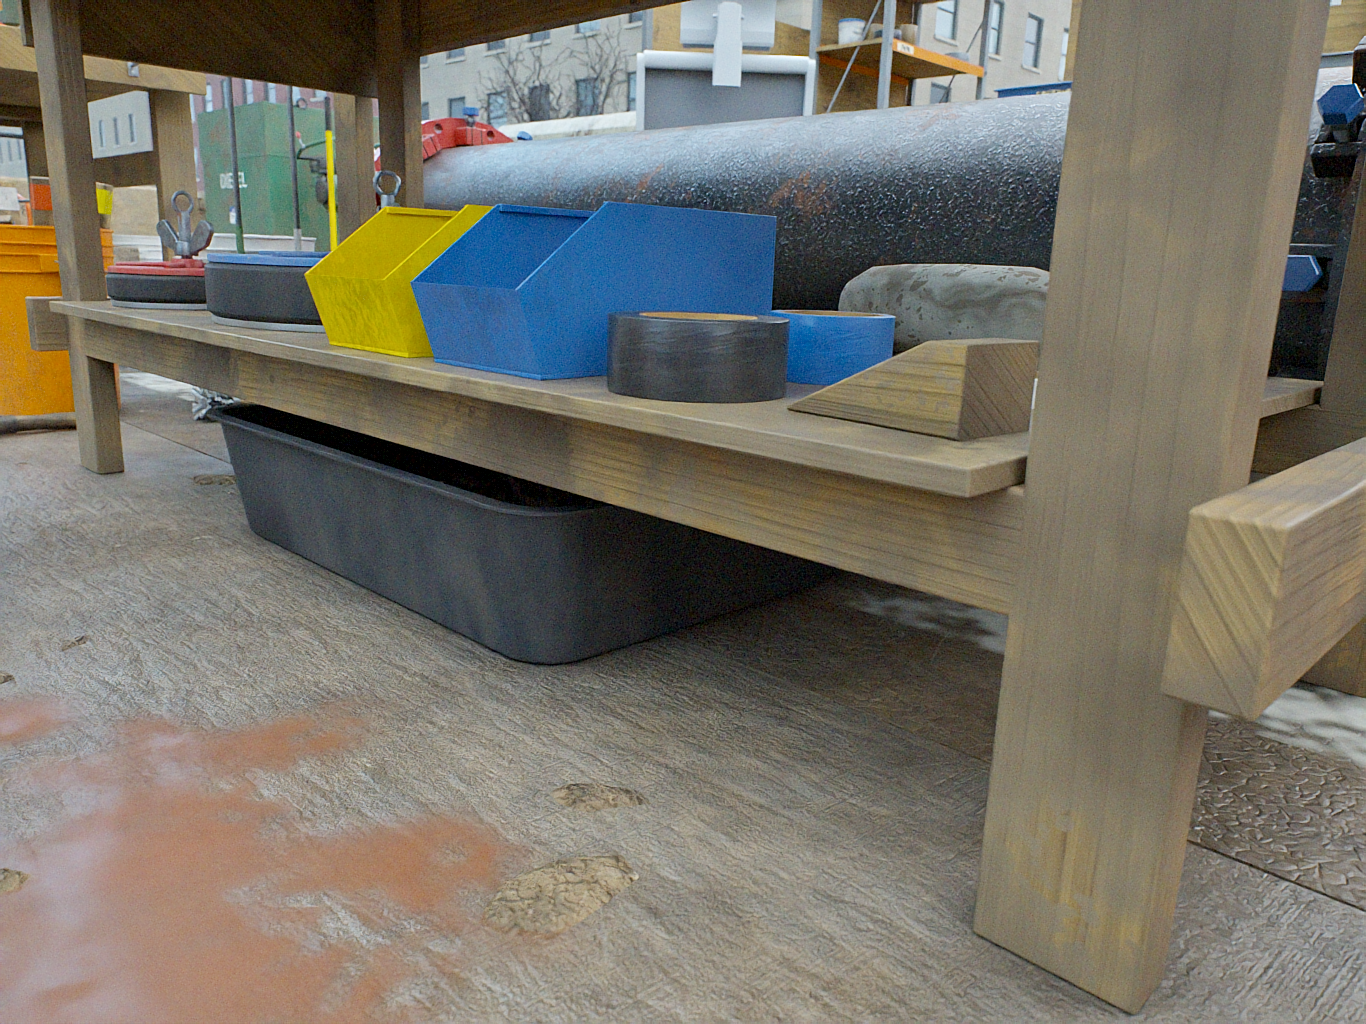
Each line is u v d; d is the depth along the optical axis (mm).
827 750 746
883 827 646
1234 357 413
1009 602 501
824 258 1381
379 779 682
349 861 588
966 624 1022
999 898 529
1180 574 402
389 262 965
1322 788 716
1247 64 395
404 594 998
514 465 777
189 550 1177
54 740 720
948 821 655
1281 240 415
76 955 502
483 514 848
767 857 609
